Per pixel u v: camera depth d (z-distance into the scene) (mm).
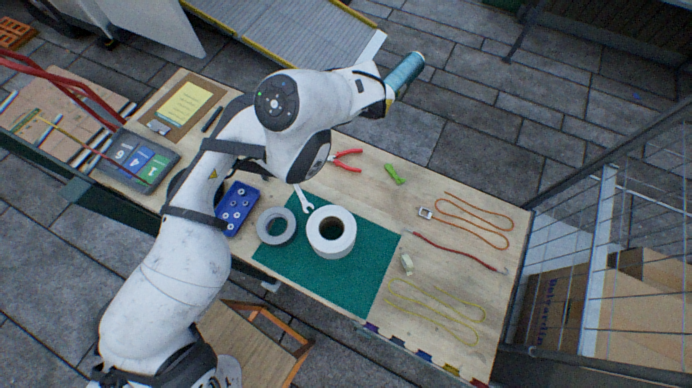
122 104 1977
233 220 963
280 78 339
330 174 1039
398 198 1000
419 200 997
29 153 823
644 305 750
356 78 434
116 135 1080
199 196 416
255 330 995
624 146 796
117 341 338
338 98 409
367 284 880
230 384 868
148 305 342
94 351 431
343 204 991
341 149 1083
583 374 616
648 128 744
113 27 2045
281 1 2415
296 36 2342
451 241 937
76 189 452
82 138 1859
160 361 386
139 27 1860
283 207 933
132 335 340
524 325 901
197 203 407
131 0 1641
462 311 849
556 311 858
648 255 986
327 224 922
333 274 892
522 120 2203
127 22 1875
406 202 994
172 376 381
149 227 610
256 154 409
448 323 836
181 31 1680
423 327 831
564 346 766
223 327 999
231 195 996
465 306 855
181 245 365
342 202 994
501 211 981
